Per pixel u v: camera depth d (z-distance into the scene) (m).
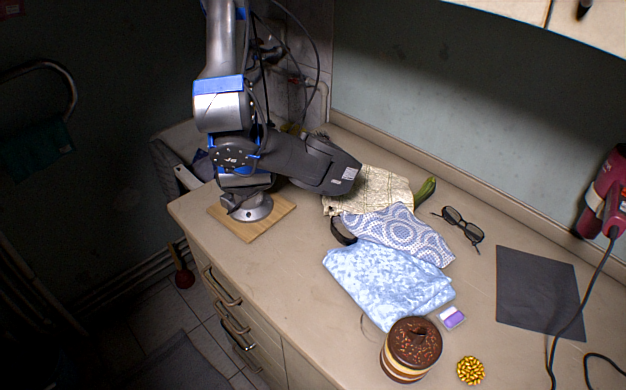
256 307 0.582
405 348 0.438
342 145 0.976
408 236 0.630
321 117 1.077
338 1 0.841
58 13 0.777
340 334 0.534
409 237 0.629
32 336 1.050
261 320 0.684
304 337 0.529
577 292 0.568
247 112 0.380
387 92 0.878
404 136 0.907
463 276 0.619
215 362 1.307
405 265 0.605
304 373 0.652
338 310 0.569
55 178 1.008
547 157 0.628
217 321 1.461
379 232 0.632
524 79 0.595
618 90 0.459
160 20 1.033
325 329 0.541
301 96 1.135
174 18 1.066
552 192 0.651
